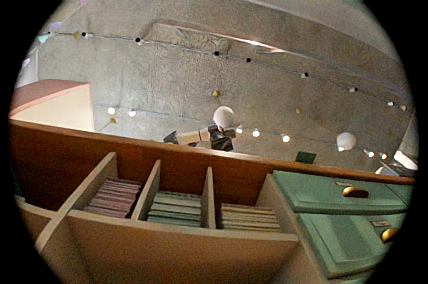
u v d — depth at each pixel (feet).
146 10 9.006
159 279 1.276
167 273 1.237
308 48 10.155
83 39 9.383
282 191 1.541
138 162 1.690
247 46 10.053
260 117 11.953
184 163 1.714
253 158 1.789
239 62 10.423
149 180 1.399
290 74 10.807
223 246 1.109
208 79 10.776
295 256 1.133
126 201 1.228
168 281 1.292
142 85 10.755
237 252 1.145
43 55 9.485
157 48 9.902
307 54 5.997
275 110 11.782
